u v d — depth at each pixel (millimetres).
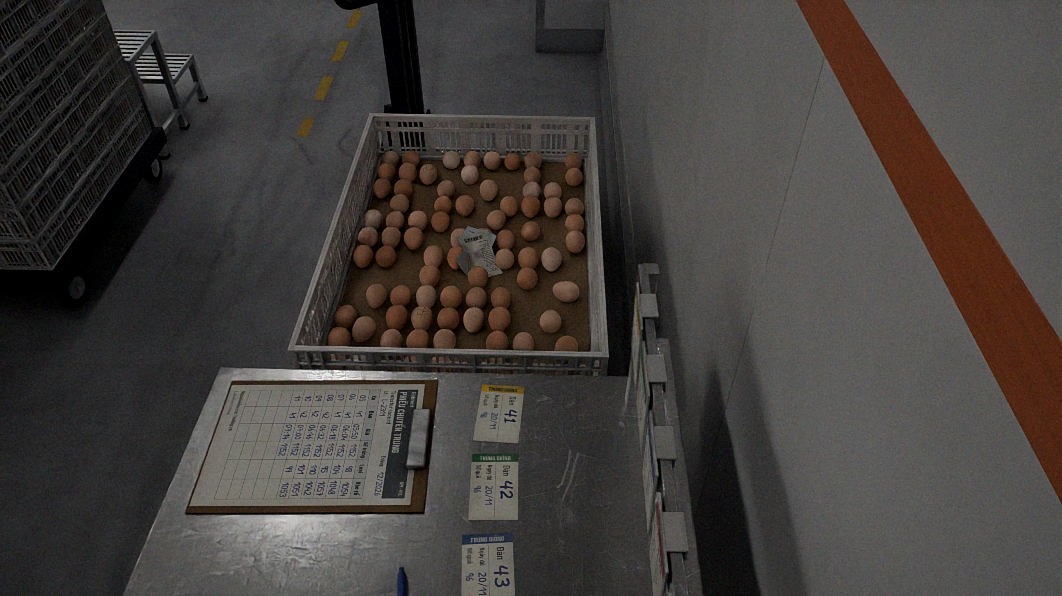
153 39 3058
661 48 1820
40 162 2313
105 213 2596
